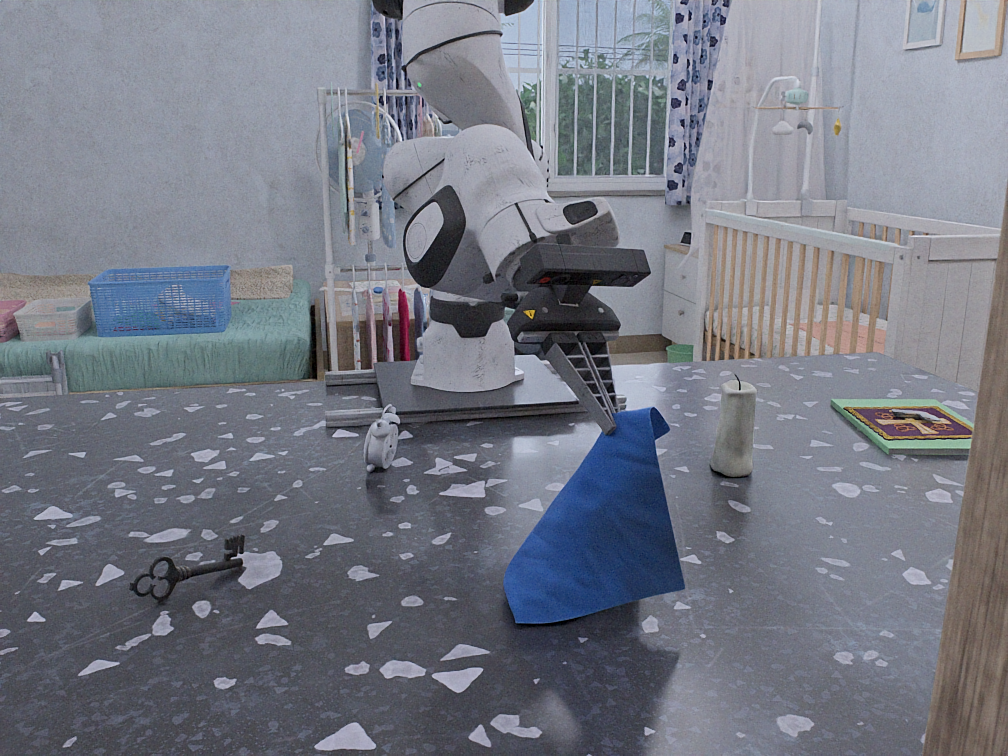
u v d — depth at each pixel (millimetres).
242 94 4133
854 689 670
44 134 3989
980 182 2956
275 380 3067
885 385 1497
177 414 1338
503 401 1317
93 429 1268
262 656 714
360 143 3839
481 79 944
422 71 945
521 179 850
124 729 622
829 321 3295
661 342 4918
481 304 1345
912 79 3263
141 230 4187
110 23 3934
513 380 1422
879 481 1078
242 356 3012
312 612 781
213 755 597
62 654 713
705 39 4444
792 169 3696
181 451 1181
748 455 1093
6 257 4085
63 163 4038
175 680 681
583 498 761
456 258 888
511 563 802
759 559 880
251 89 4136
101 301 3123
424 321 2786
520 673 693
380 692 668
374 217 4069
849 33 3629
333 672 693
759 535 933
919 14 3190
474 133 883
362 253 4444
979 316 2386
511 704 654
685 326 4464
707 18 4410
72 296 3641
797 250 3593
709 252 3502
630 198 4676
